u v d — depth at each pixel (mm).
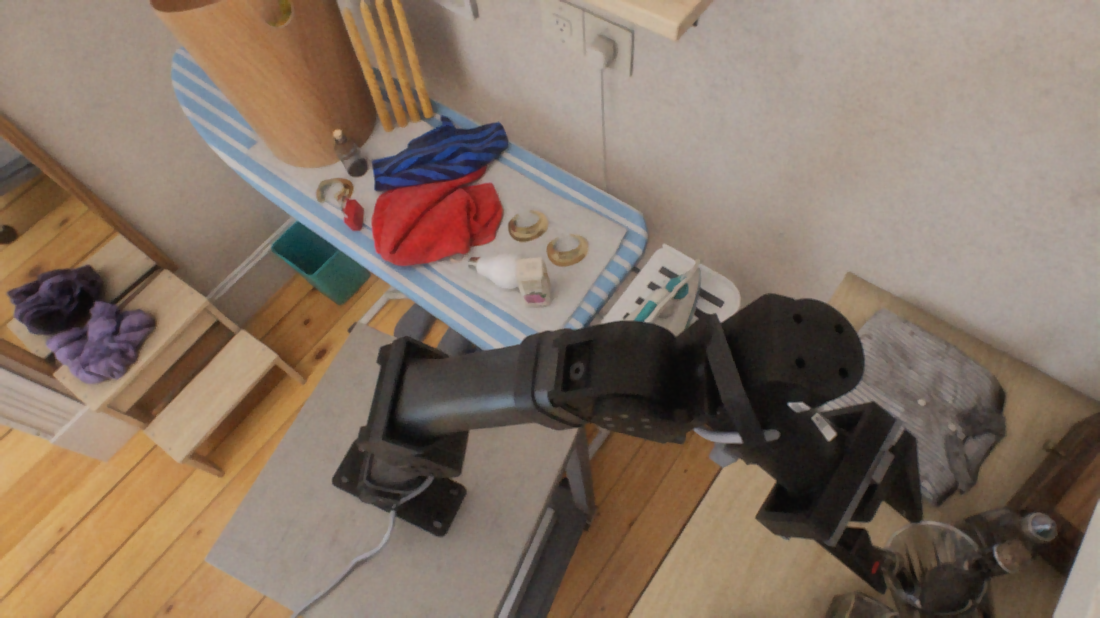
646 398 400
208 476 1871
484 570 876
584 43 993
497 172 1185
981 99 681
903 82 721
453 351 1936
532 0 1000
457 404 484
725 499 877
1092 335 824
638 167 1165
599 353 418
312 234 2039
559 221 1127
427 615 855
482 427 506
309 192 1197
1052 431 888
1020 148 695
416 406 508
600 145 1186
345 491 928
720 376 384
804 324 377
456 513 912
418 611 858
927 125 743
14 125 1299
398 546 898
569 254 1084
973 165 746
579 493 1349
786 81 819
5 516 1853
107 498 1862
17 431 1976
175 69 1372
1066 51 597
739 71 854
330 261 1904
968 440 873
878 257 958
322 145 1169
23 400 1604
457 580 872
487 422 490
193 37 937
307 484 946
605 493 1773
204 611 1706
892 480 423
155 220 1662
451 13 1161
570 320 1041
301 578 887
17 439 1964
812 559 836
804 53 772
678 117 997
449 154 1159
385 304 2089
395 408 517
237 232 1898
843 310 990
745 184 1018
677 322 966
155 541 1797
